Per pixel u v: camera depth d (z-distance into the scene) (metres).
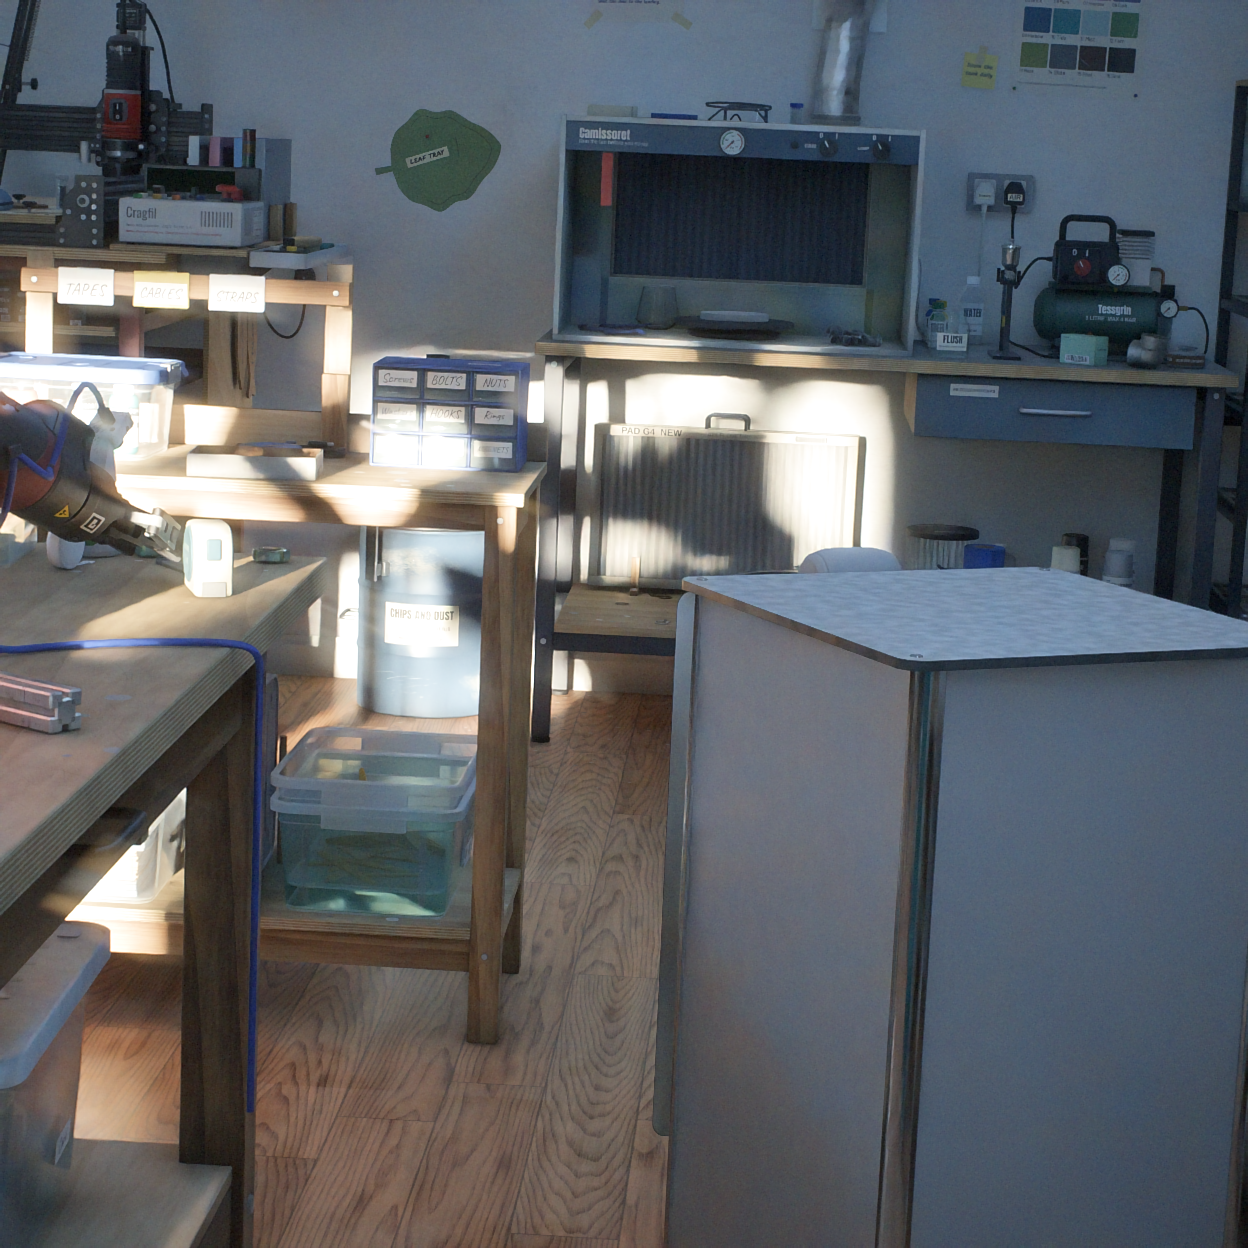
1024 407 5.997
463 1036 4.166
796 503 6.542
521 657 4.398
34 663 2.319
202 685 2.310
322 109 6.591
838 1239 2.596
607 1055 4.109
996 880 2.508
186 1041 2.907
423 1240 3.401
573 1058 4.089
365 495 4.003
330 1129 3.760
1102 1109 2.599
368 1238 3.400
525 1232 3.439
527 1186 3.588
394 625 6.342
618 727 6.365
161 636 2.462
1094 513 6.648
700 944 2.835
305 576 2.818
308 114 6.594
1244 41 6.454
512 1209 3.510
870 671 2.511
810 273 6.405
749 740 2.725
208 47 6.581
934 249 6.568
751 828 2.727
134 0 6.163
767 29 6.507
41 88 6.618
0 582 2.702
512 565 4.018
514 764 4.426
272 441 4.400
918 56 6.498
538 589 6.118
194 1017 2.902
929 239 6.565
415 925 4.115
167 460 4.196
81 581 2.728
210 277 4.328
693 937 2.849
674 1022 2.882
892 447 6.648
